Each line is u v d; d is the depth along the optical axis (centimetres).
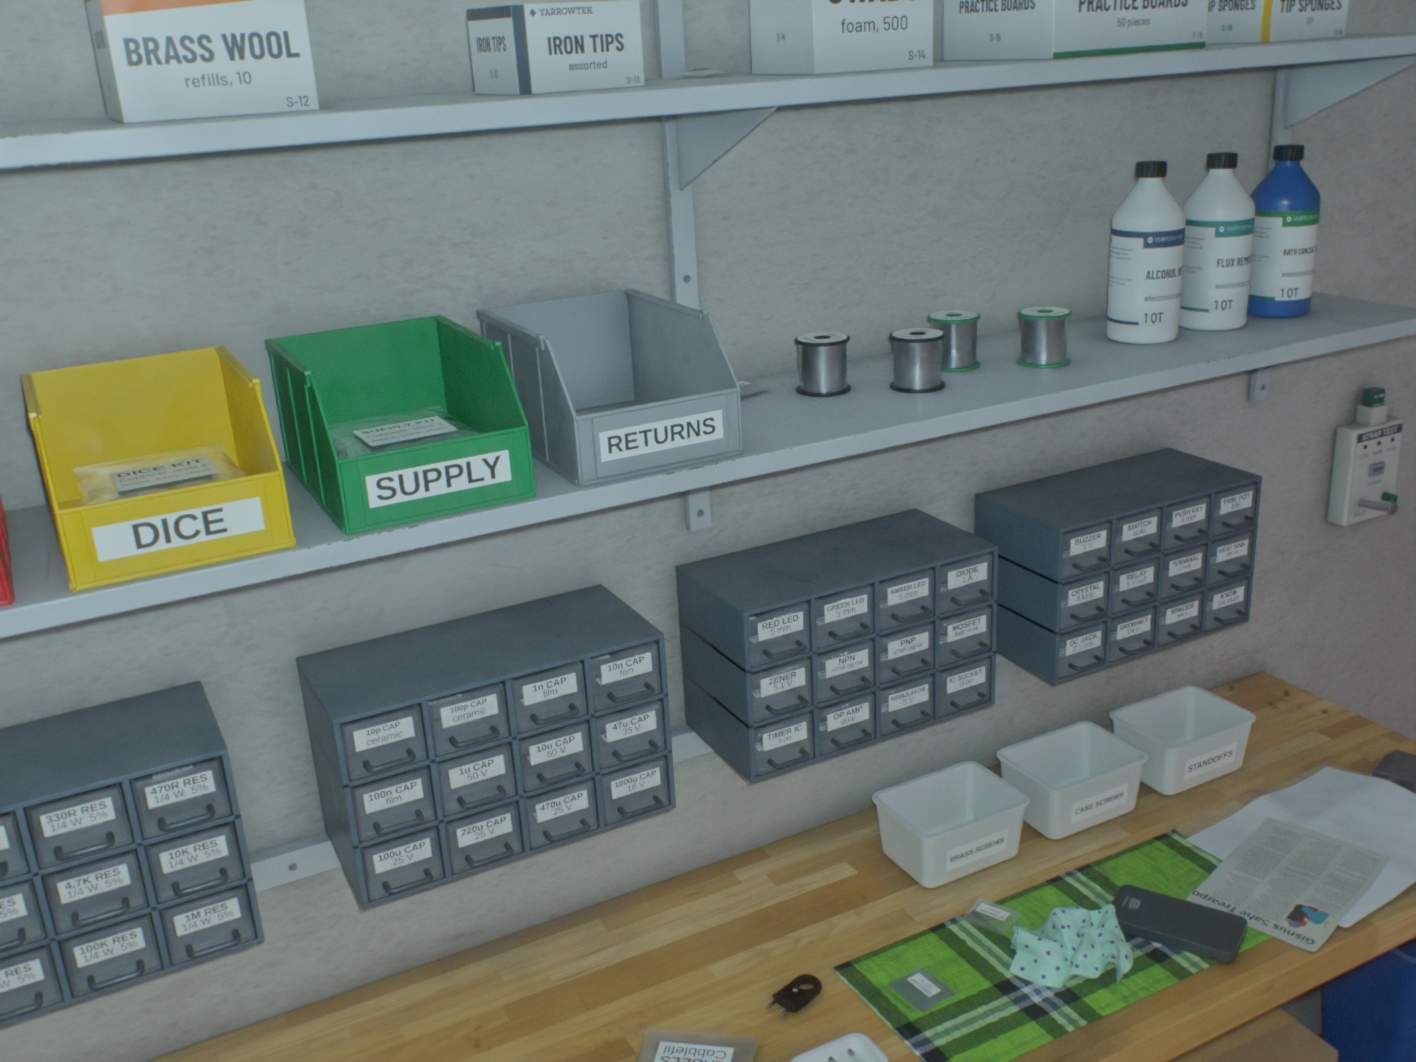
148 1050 139.2
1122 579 164.6
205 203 119.4
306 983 145.6
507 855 131.8
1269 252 162.8
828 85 115.8
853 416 133.3
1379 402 199.4
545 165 133.0
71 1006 134.0
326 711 123.3
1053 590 160.7
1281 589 205.2
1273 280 163.5
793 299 150.6
